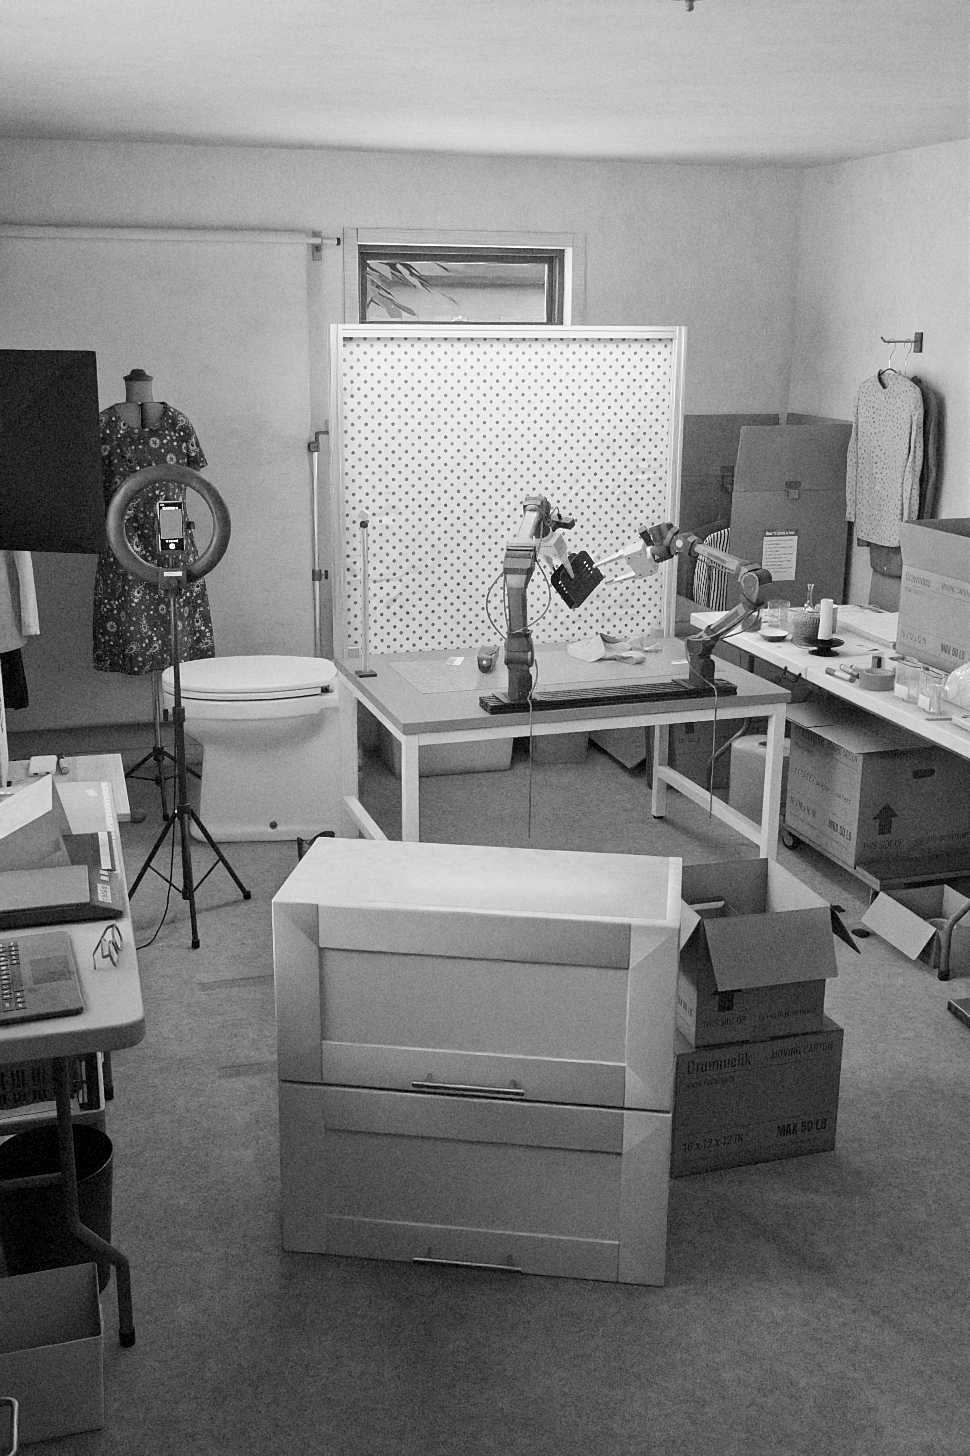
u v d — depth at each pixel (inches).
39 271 209.62
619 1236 110.65
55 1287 101.23
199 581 212.84
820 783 189.84
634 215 237.37
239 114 182.76
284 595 231.64
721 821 214.59
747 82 154.81
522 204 231.80
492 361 191.40
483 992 106.89
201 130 198.90
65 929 103.78
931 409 208.03
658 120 185.00
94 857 117.37
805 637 195.78
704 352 246.88
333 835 176.89
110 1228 110.14
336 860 114.97
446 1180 111.53
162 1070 142.51
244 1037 149.16
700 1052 122.61
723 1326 106.94
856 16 120.78
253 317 219.73
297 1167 112.80
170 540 165.36
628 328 194.62
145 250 212.91
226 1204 121.11
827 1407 99.06
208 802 203.50
